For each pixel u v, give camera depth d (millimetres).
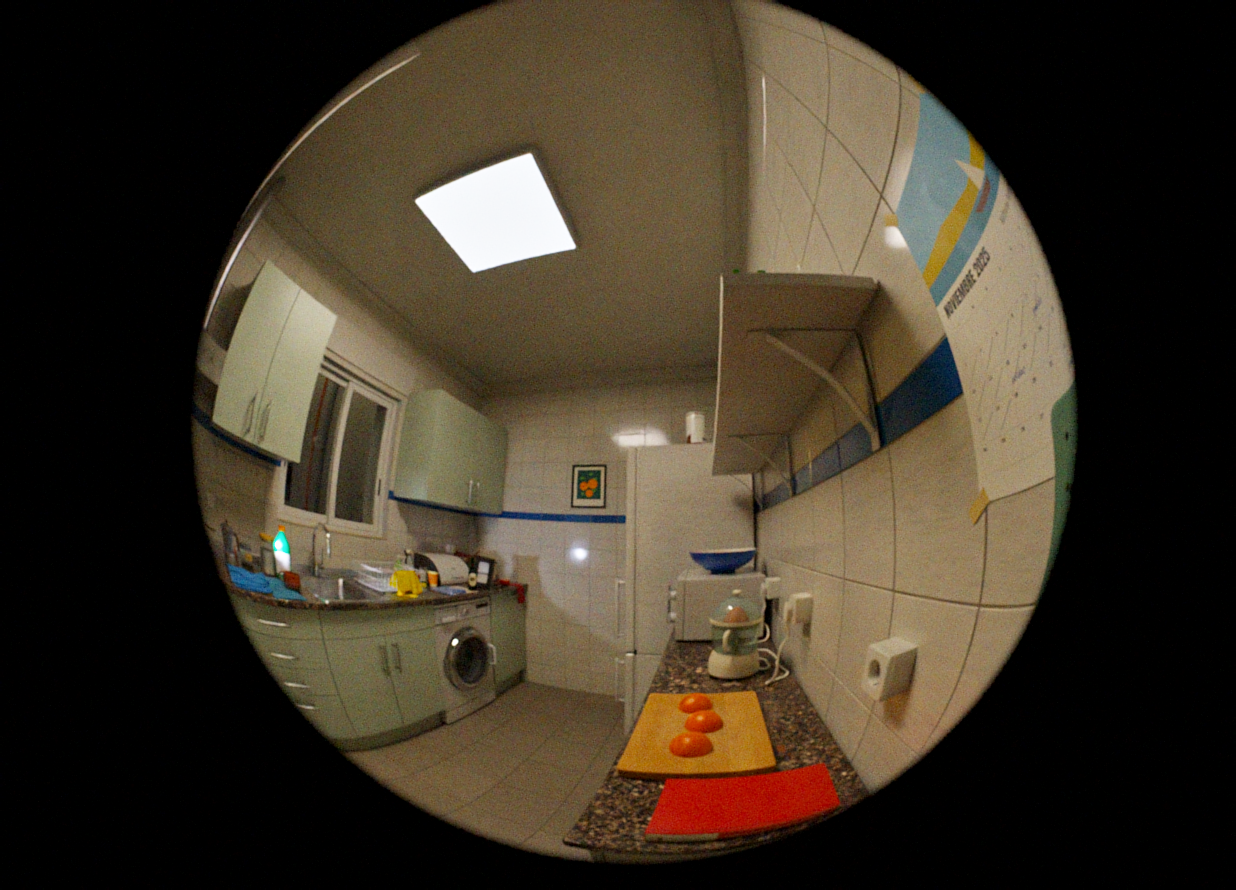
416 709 1101
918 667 223
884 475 417
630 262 1713
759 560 1569
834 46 160
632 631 1652
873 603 398
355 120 570
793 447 973
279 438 906
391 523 1928
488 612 2046
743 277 417
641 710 616
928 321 278
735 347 563
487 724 1453
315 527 1205
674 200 1314
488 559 2208
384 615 1170
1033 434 119
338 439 1591
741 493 1773
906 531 340
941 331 256
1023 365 129
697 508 1793
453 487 2212
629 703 1512
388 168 926
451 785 665
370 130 678
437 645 1481
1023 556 109
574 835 157
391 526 1923
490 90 719
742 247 1472
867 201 343
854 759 243
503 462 2908
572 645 2386
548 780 965
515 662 2214
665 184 1231
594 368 2879
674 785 286
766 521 1423
